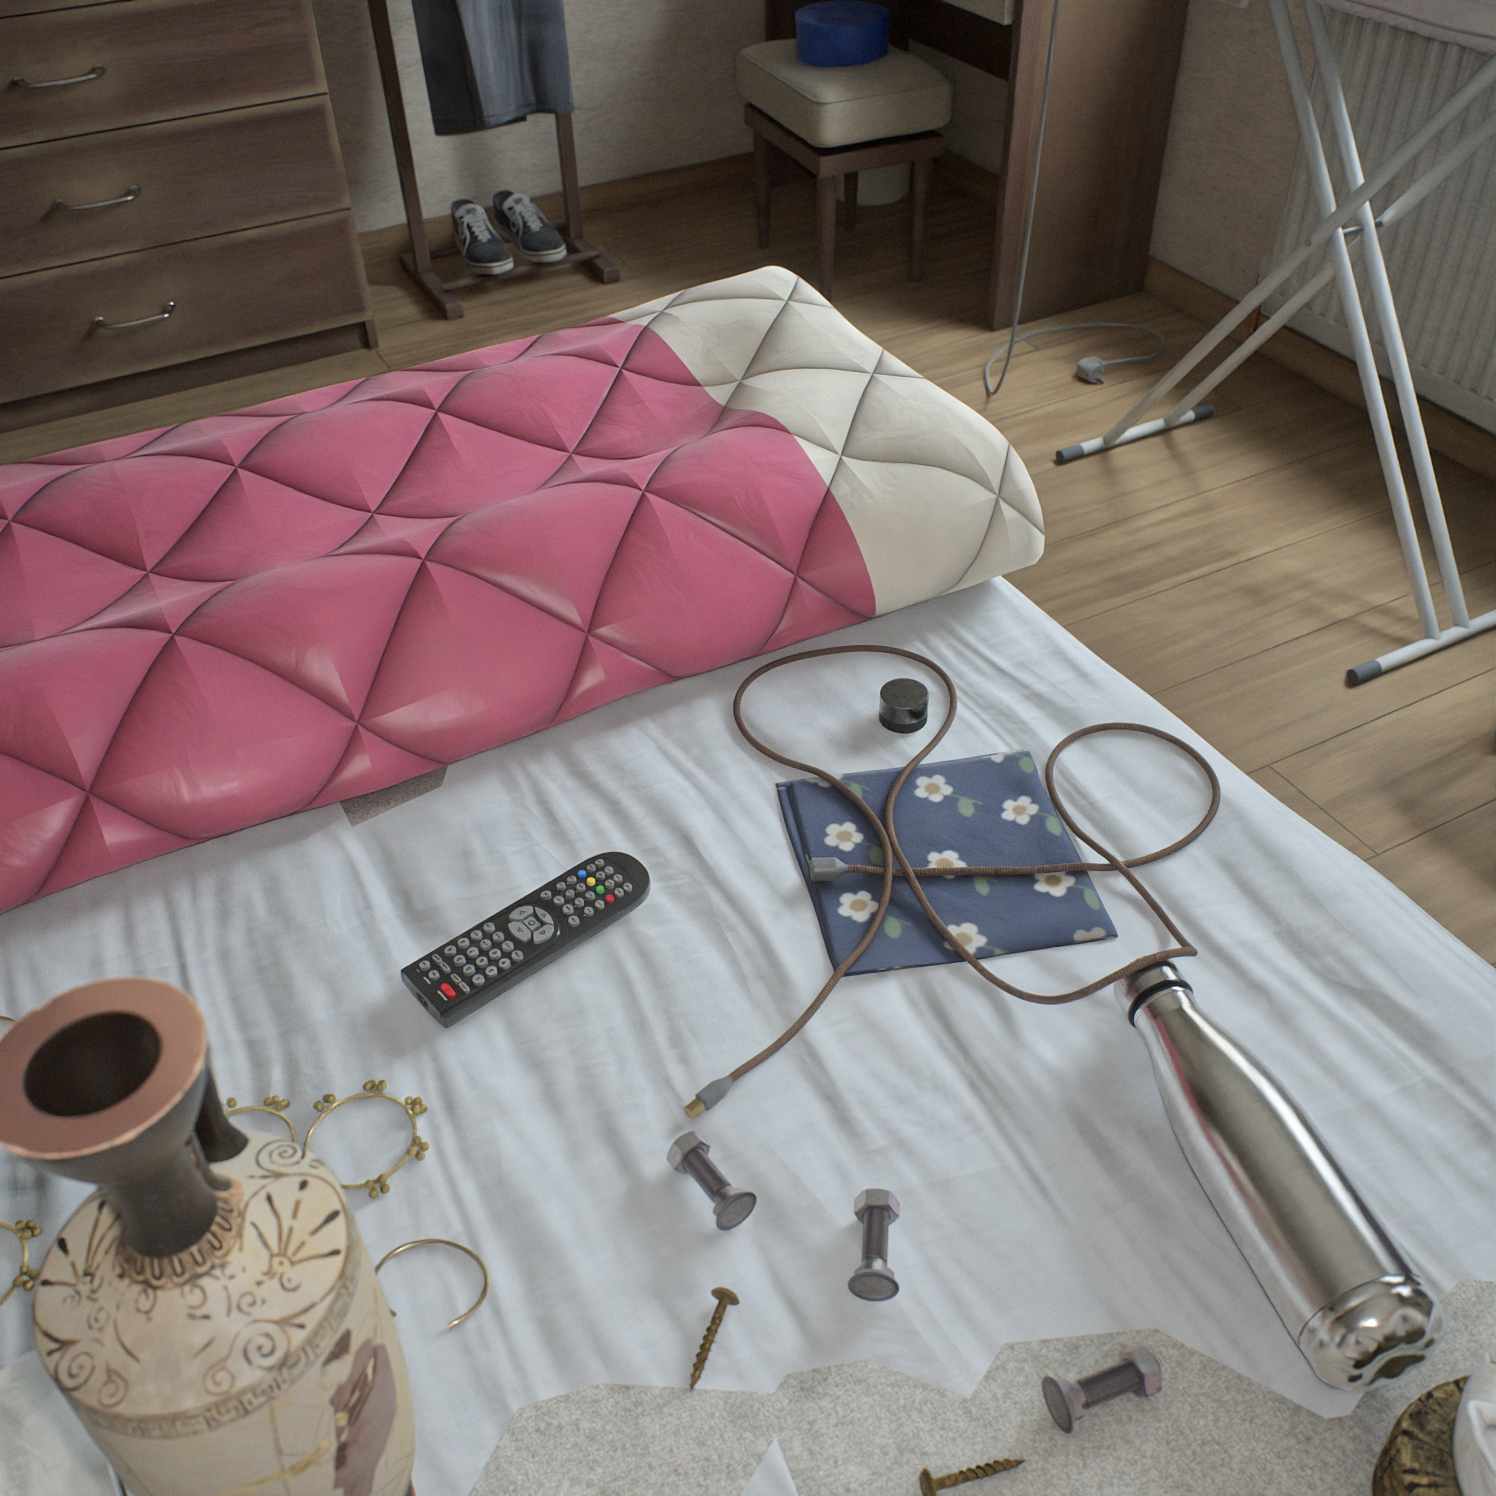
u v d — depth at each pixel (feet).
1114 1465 2.307
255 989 3.098
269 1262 1.694
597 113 11.009
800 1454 2.335
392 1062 2.944
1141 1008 2.829
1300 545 7.665
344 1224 1.761
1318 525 7.807
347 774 3.418
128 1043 1.558
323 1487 1.817
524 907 3.169
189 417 9.047
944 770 3.561
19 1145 1.408
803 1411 2.388
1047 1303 2.521
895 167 11.282
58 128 8.051
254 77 8.367
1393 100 7.575
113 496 3.962
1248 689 6.764
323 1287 1.696
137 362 8.976
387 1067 2.935
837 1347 2.470
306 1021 3.029
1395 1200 2.654
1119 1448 2.327
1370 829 6.046
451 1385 2.436
